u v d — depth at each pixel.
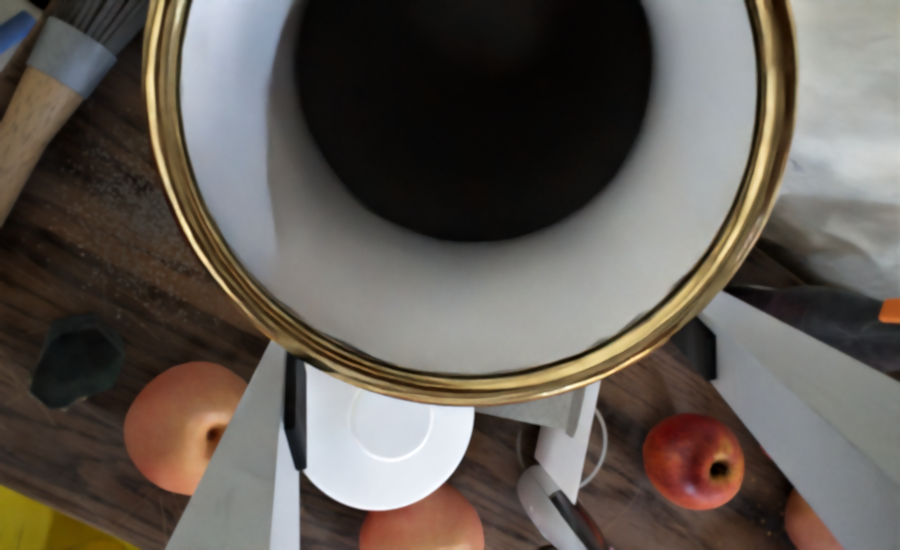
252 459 0.121
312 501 0.537
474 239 0.290
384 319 0.152
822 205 0.581
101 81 0.492
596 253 0.152
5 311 0.476
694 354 0.143
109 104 0.494
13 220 0.477
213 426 0.451
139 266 0.500
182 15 0.122
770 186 0.123
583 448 0.418
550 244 0.167
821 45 0.430
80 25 0.451
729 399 0.137
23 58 0.478
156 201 0.502
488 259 0.171
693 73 0.134
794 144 0.528
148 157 0.502
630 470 0.617
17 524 1.165
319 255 0.153
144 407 0.443
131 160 0.498
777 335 0.129
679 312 0.133
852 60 0.429
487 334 0.151
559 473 0.471
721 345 0.136
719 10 0.123
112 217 0.495
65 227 0.486
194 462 0.439
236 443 0.126
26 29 0.962
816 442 0.111
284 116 0.156
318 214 0.158
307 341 0.141
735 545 0.649
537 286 0.156
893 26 0.392
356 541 0.547
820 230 0.616
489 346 0.150
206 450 0.446
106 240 0.494
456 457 0.472
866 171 0.514
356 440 0.438
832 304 0.522
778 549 0.663
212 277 0.138
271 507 0.109
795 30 0.116
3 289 0.476
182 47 0.125
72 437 0.489
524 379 0.141
